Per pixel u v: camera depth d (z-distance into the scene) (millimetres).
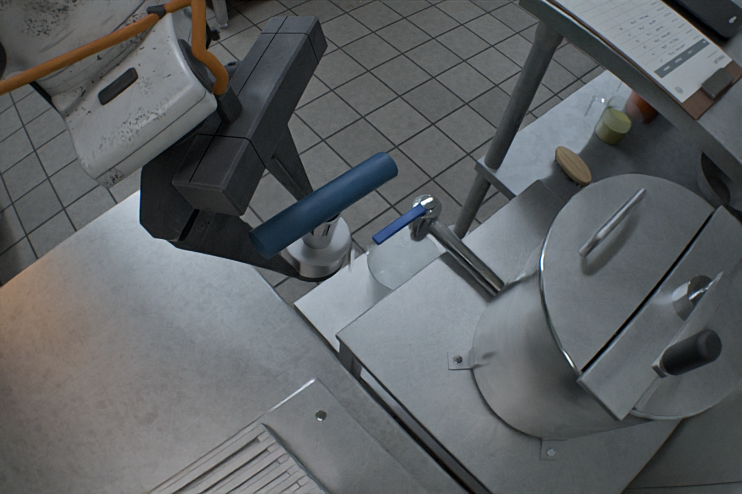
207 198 237
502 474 656
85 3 189
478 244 824
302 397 419
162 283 469
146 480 380
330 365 445
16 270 1366
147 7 211
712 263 482
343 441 403
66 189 1512
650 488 686
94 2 191
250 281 477
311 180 1583
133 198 509
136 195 510
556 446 674
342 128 1683
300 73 273
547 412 553
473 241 826
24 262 1381
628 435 686
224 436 408
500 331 602
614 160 1205
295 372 440
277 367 441
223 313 460
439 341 746
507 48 1931
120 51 210
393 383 713
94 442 390
